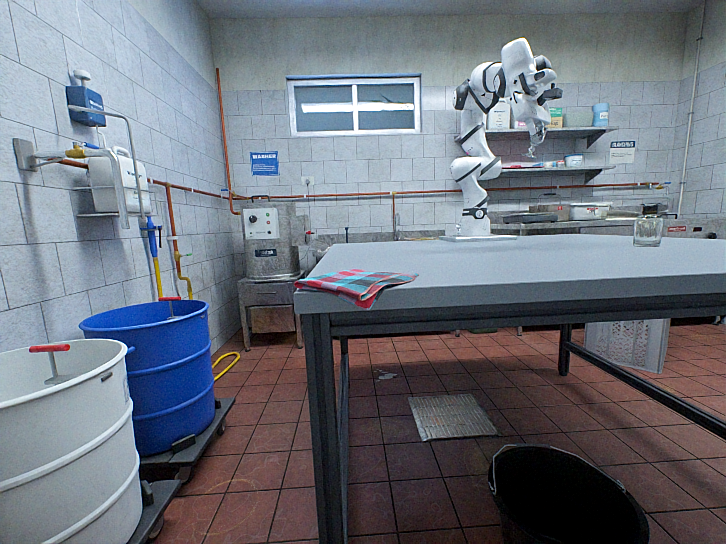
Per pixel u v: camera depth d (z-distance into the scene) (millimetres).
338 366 2157
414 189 2968
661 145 3008
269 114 2807
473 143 1539
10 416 614
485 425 1469
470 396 1722
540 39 2813
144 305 1411
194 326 1218
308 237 2564
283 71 2759
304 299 486
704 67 2726
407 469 1231
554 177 3010
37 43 1148
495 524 995
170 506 1108
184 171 2148
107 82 1481
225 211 2832
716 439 1327
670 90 2931
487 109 1546
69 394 685
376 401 1712
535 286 500
